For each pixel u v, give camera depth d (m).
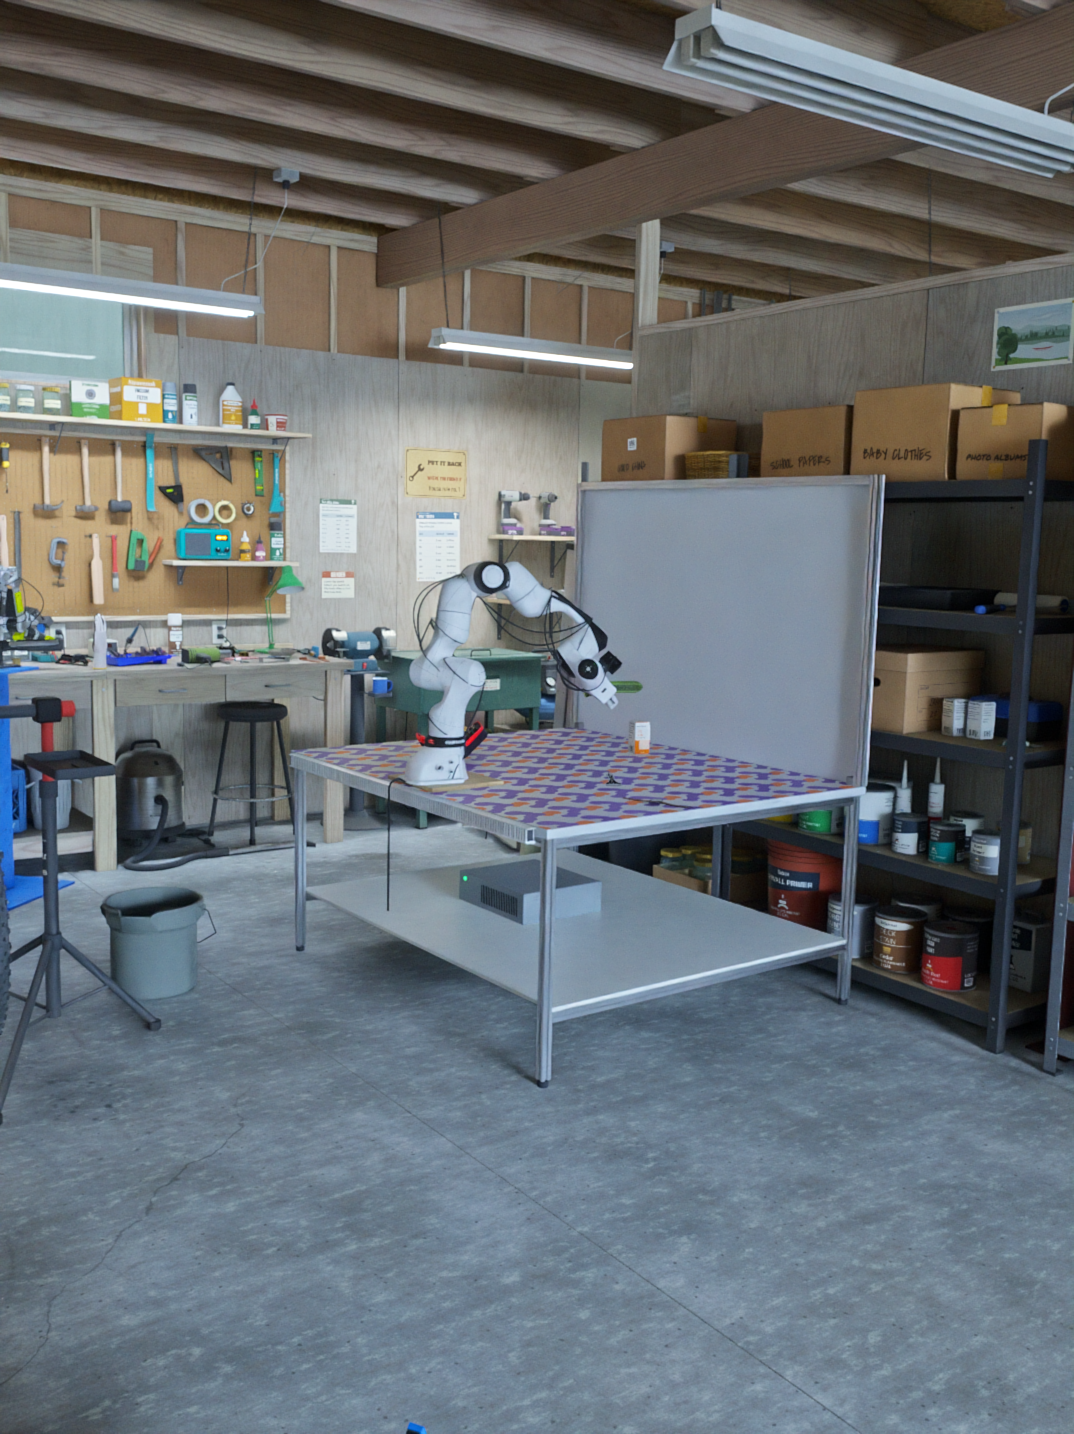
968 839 4.512
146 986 4.429
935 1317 2.739
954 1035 4.301
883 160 6.284
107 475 6.498
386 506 7.405
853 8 4.352
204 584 6.840
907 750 4.357
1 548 6.198
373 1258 2.905
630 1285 2.824
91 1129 3.493
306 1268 2.861
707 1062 4.028
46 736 3.882
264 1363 2.536
